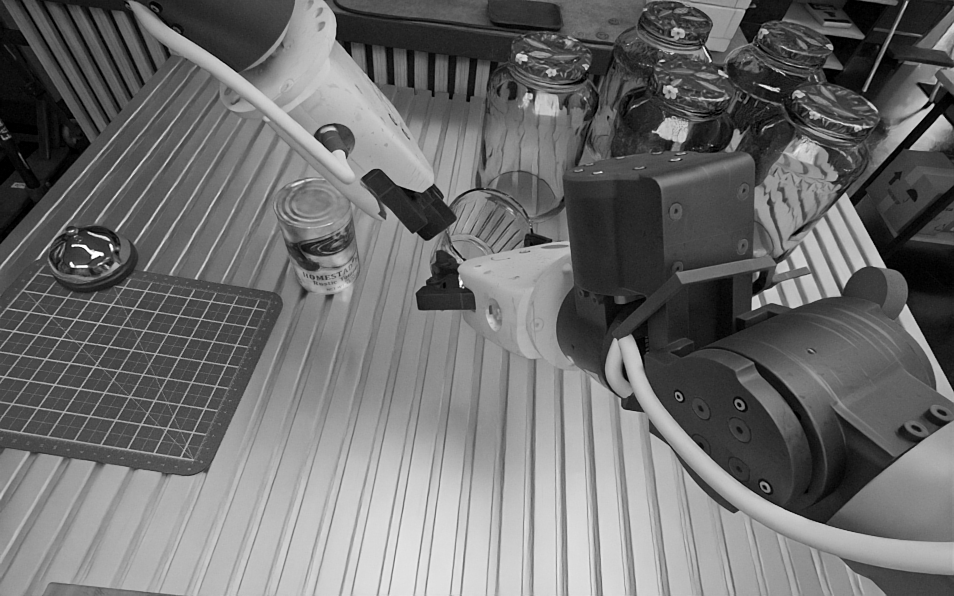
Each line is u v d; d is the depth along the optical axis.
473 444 0.520
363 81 0.278
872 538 0.130
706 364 0.162
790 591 0.467
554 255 0.328
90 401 0.492
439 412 0.525
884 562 0.126
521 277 0.297
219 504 0.451
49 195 0.648
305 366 0.551
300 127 0.228
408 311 0.611
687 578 0.453
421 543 0.449
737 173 0.186
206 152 0.727
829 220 0.783
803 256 0.725
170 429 0.484
